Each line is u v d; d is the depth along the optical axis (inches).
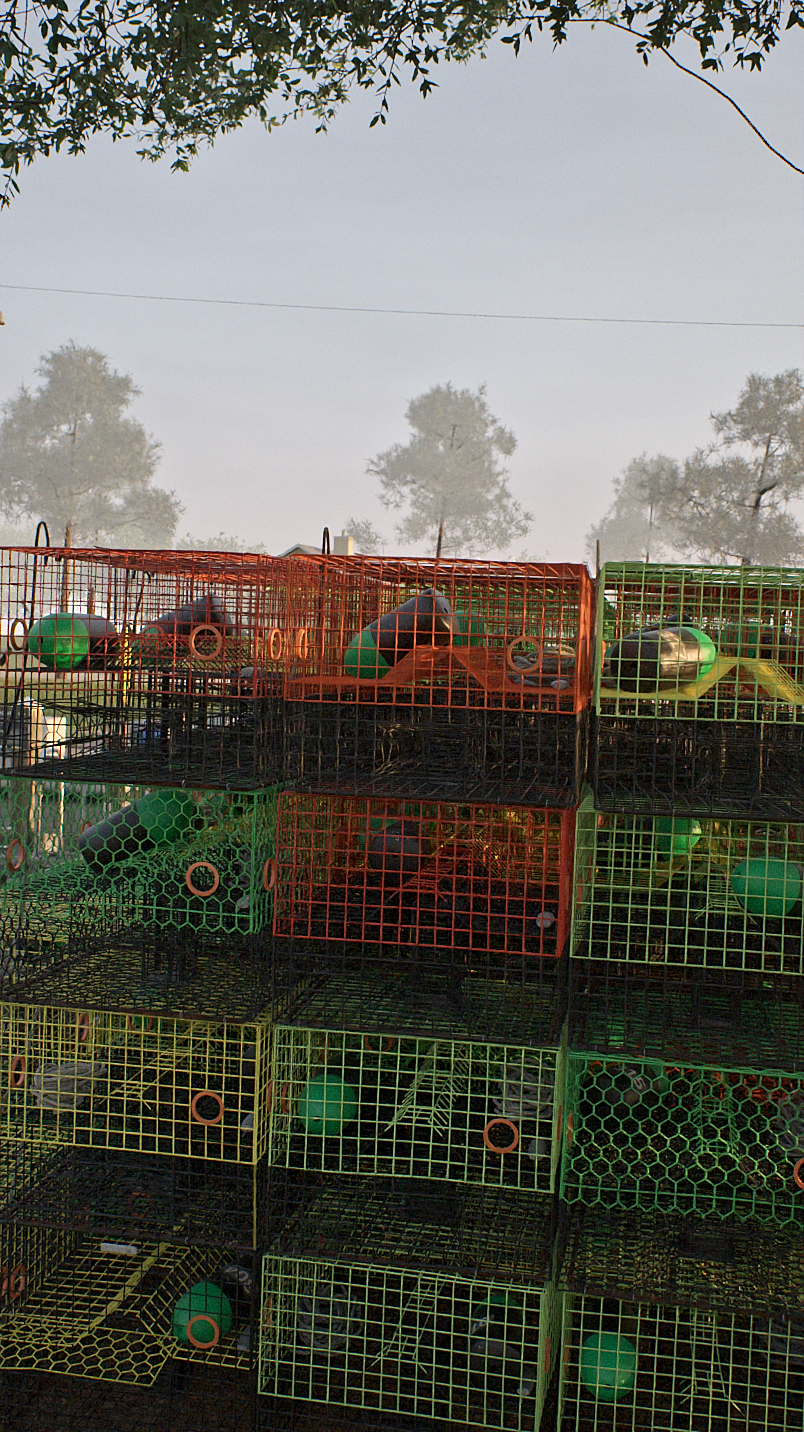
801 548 1139.80
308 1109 119.51
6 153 223.89
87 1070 132.47
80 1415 124.96
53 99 225.22
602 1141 148.29
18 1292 129.41
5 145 224.24
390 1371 138.40
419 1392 135.73
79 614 126.23
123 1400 131.28
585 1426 130.92
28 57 263.91
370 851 116.27
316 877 137.47
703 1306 112.22
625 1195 127.97
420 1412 122.48
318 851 132.34
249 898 120.56
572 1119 119.25
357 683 114.65
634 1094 126.00
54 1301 138.00
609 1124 125.54
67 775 119.89
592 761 126.80
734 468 1138.29
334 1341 122.37
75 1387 133.48
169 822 130.12
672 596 132.62
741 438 1128.26
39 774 119.69
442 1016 121.27
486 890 138.97
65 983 128.05
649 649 113.75
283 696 122.28
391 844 125.79
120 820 130.51
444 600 127.84
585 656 122.17
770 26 200.98
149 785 118.21
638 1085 127.06
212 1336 123.00
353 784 121.35
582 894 121.04
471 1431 128.86
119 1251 121.61
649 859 141.22
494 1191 134.37
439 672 164.19
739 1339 127.51
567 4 203.20
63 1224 123.15
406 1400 132.09
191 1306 122.77
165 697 131.93
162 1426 123.94
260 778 116.94
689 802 117.15
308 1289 129.40
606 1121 125.72
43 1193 130.86
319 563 124.97
